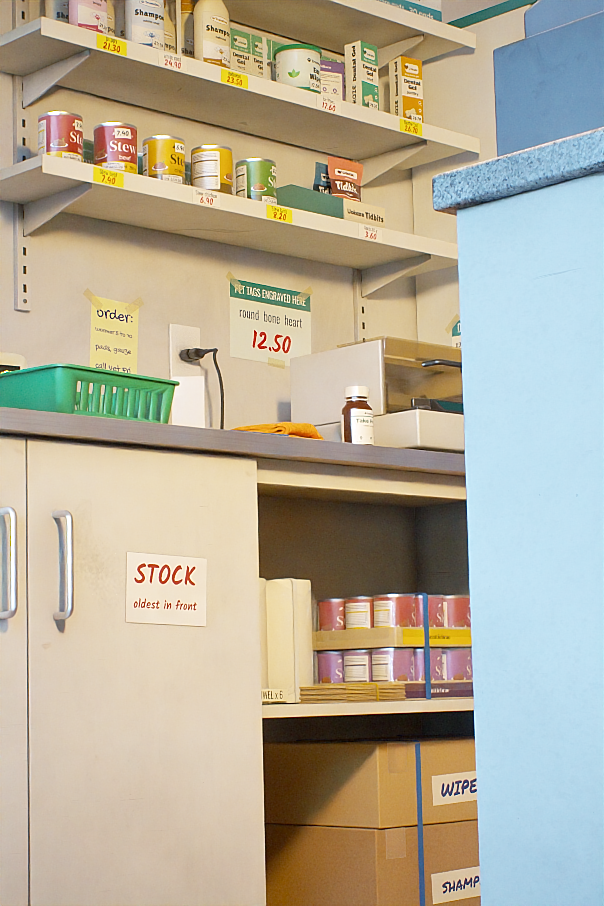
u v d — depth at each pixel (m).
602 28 1.451
